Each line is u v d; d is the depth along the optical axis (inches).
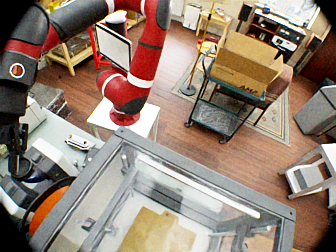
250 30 131.65
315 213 63.63
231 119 78.98
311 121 85.67
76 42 91.79
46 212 11.37
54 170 19.04
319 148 53.41
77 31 17.32
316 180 62.44
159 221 20.14
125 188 13.48
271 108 99.36
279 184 69.90
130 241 18.30
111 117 41.42
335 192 64.47
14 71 8.60
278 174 72.64
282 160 77.87
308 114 87.33
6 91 9.07
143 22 142.61
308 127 87.71
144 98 27.50
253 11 123.69
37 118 29.08
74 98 80.00
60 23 15.19
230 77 53.00
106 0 18.18
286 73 60.66
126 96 26.73
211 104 82.50
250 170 71.97
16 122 11.04
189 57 118.17
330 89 73.36
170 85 96.75
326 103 76.27
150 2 19.07
